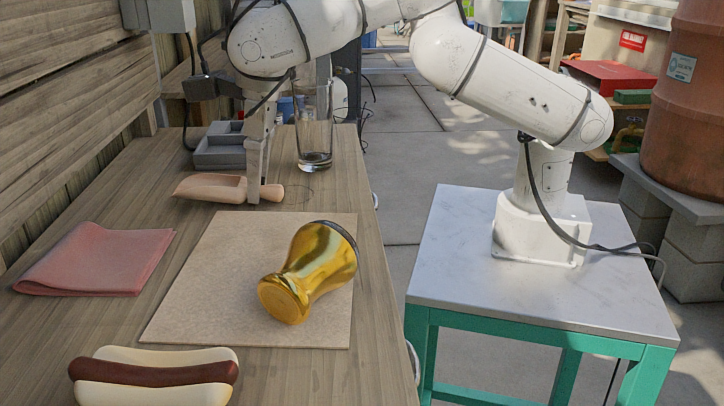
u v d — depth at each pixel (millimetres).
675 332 631
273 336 515
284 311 516
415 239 2307
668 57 1793
